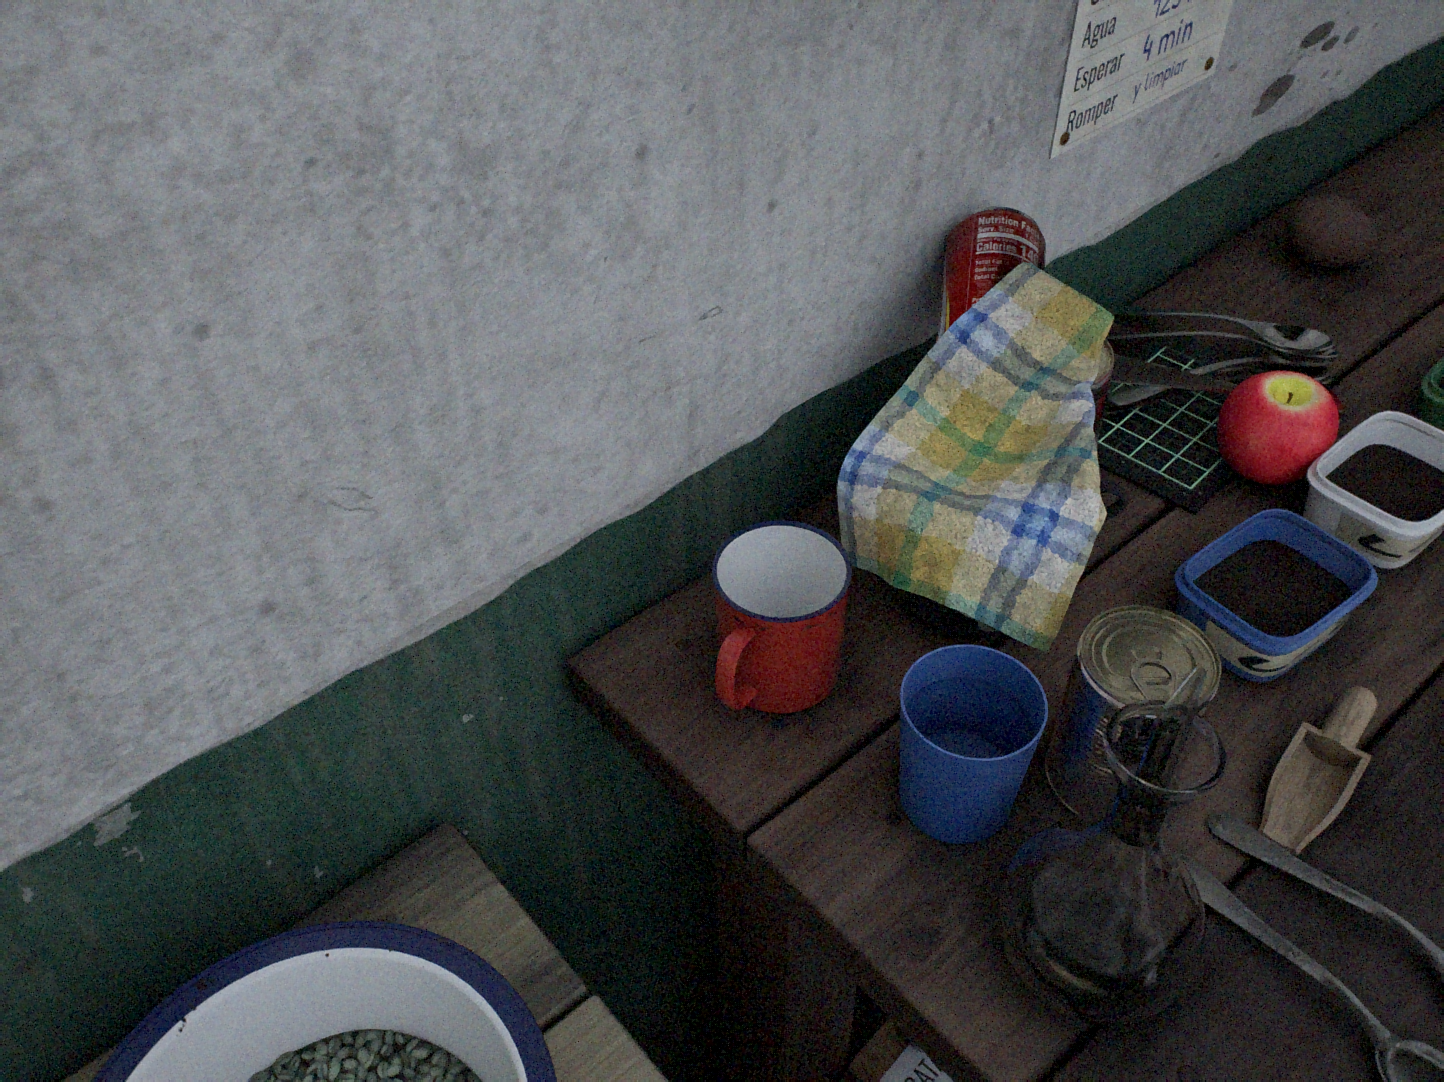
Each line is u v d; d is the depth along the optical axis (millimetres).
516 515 736
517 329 660
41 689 584
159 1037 652
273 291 554
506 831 909
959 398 811
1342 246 1092
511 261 633
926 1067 1224
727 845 755
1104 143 952
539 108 596
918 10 735
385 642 720
